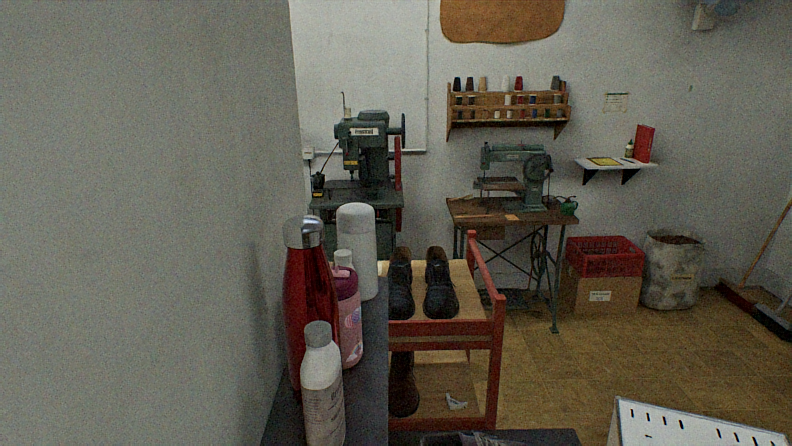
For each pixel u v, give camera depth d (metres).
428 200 3.206
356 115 2.995
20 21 0.216
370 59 2.874
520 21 2.791
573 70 2.909
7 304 0.206
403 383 1.322
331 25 2.803
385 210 2.701
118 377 0.287
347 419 0.611
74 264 0.249
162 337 0.343
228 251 0.484
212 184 0.444
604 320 3.086
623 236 3.274
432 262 1.290
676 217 3.269
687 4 2.780
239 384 0.511
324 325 0.524
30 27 0.222
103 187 0.276
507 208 2.843
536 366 2.668
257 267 0.586
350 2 2.759
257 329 0.581
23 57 0.217
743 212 3.261
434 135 3.046
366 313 0.845
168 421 0.350
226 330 0.474
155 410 0.331
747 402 2.384
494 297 1.086
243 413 0.522
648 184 3.181
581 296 3.118
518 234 3.304
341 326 0.667
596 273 3.061
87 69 0.263
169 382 0.352
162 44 0.351
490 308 2.973
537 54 2.873
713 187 3.193
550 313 3.173
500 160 2.759
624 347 2.817
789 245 3.214
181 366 0.372
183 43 0.386
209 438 0.426
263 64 0.631
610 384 2.522
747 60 2.898
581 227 3.290
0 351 0.202
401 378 1.336
